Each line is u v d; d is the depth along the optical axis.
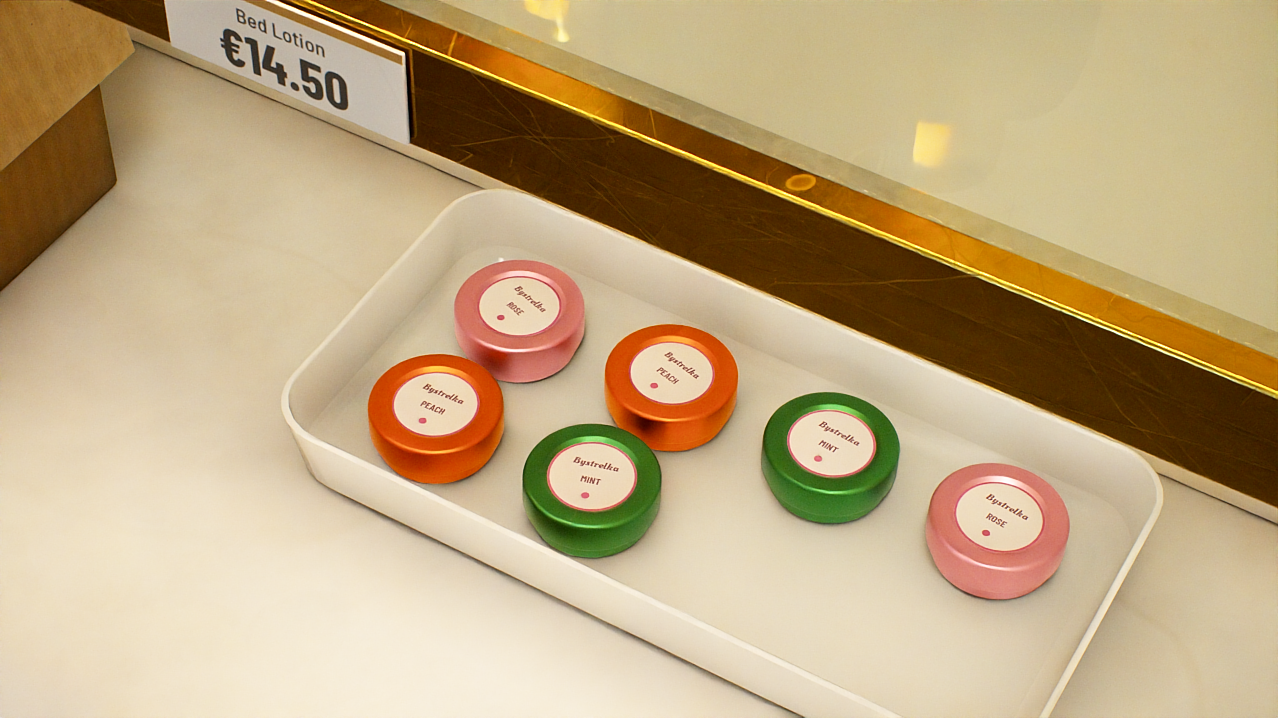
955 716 0.684
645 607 0.679
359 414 0.757
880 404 0.757
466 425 0.731
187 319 0.787
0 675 0.689
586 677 0.694
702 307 0.774
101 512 0.731
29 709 0.682
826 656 0.697
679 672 0.696
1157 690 0.695
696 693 0.691
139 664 0.693
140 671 0.691
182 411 0.759
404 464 0.728
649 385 0.744
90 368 0.771
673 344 0.756
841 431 0.732
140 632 0.701
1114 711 0.690
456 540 0.712
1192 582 0.722
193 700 0.685
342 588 0.713
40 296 0.792
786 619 0.706
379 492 0.715
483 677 0.693
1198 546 0.732
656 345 0.755
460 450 0.723
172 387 0.766
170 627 0.702
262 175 0.834
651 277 0.778
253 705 0.684
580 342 0.768
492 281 0.772
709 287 0.767
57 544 0.722
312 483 0.741
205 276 0.800
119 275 0.800
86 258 0.805
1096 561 0.724
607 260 0.783
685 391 0.742
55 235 0.807
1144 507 0.715
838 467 0.723
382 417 0.731
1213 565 0.727
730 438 0.754
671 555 0.721
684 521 0.730
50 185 0.792
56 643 0.697
